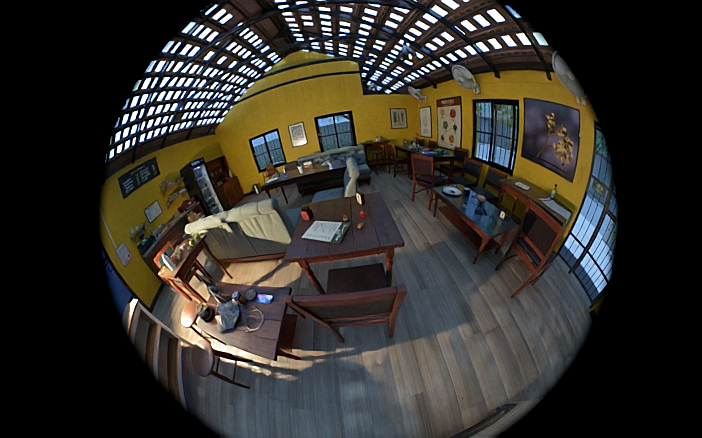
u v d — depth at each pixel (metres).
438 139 3.441
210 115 2.421
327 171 2.396
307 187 3.416
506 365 0.372
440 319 0.954
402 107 3.874
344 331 1.017
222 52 0.852
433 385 0.516
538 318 0.494
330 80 3.229
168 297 0.994
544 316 0.457
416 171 2.266
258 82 2.795
